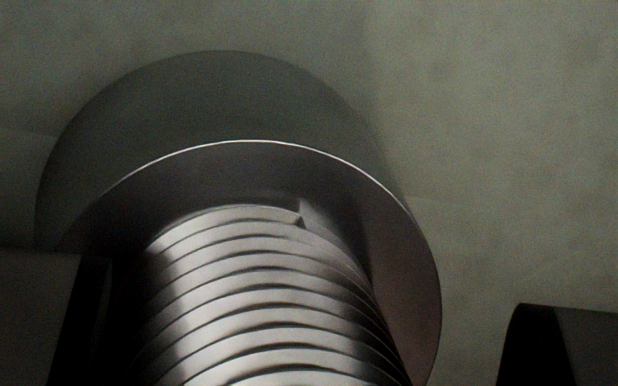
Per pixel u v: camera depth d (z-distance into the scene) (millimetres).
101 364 91
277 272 97
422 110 129
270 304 95
